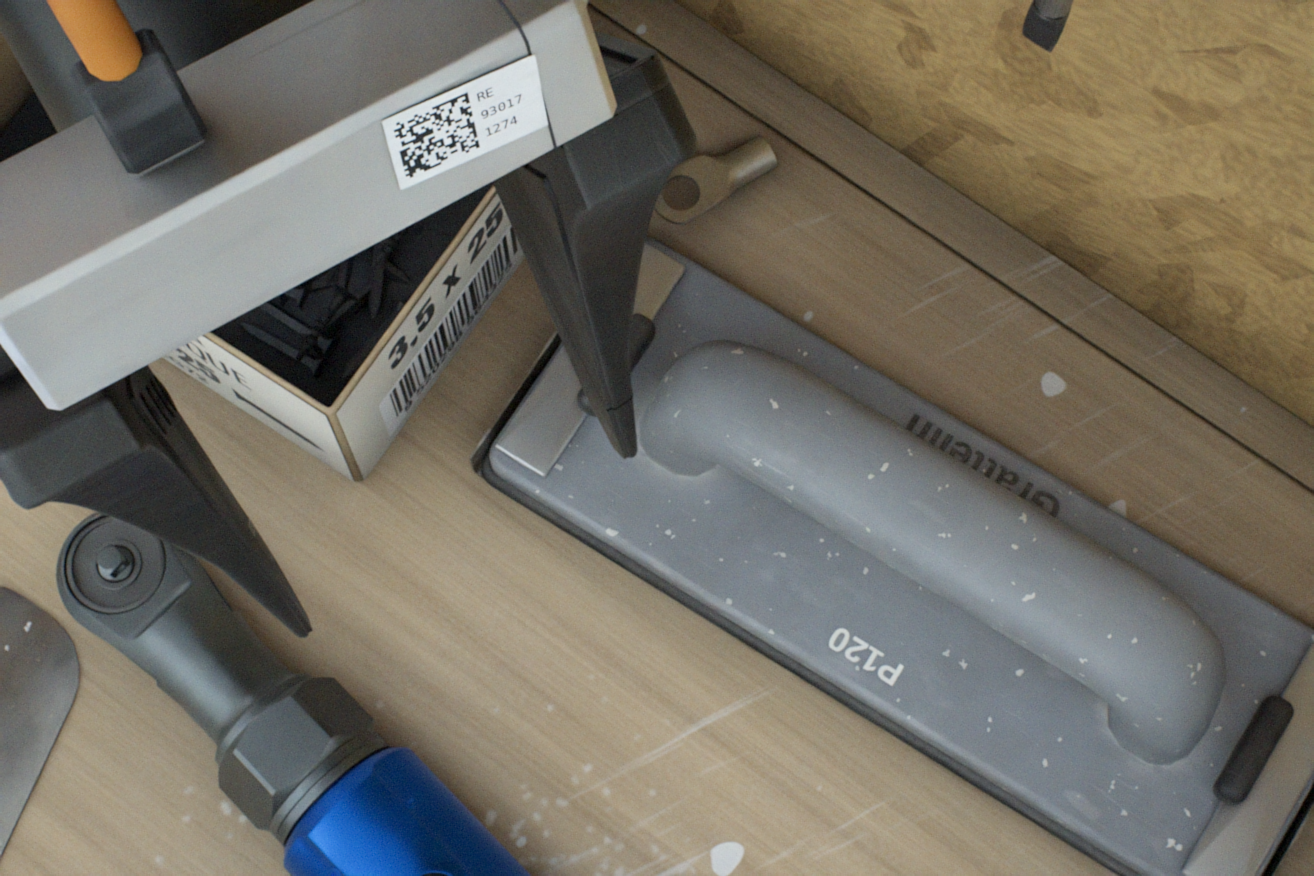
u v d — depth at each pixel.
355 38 0.343
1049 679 0.650
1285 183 0.584
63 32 0.398
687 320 0.679
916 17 0.635
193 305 0.346
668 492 0.665
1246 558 0.675
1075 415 0.687
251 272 0.346
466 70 0.338
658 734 0.662
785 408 0.617
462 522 0.679
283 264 0.348
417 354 0.658
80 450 0.385
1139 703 0.607
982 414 0.687
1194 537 0.677
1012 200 0.689
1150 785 0.642
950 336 0.693
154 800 0.657
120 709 0.664
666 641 0.669
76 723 0.663
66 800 0.658
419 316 0.640
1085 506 0.664
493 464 0.669
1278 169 0.581
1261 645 0.653
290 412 0.648
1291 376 0.668
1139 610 0.603
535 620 0.671
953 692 0.649
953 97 0.659
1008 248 0.701
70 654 0.668
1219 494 0.680
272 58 0.344
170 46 0.396
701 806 0.656
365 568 0.675
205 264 0.341
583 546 0.677
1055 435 0.685
